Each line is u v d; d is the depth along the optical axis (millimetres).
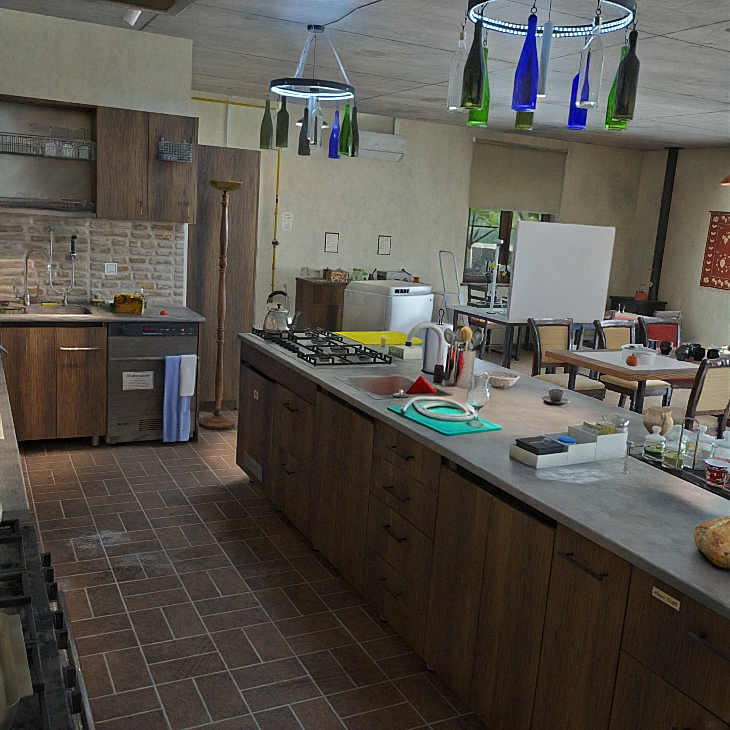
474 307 7099
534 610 2241
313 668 2885
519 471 2422
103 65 5264
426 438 2718
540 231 6387
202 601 3311
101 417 5139
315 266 8995
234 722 2553
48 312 5272
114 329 5062
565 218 10486
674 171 10162
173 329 5235
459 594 2590
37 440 5281
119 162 5145
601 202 10709
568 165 10326
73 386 5018
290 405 3935
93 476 4683
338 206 8970
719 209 9794
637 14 4052
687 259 10251
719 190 9787
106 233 5483
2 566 1705
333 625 3194
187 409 5340
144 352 5178
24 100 4887
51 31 5083
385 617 3069
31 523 3963
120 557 3660
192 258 5964
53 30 5087
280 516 4280
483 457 2539
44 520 4010
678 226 10368
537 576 2225
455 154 9522
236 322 6228
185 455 5189
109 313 5181
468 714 2681
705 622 1713
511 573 2333
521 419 3068
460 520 2573
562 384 6067
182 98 5537
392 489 2990
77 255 5429
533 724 2258
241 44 5529
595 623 2020
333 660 2945
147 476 4748
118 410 5180
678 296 10397
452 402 3112
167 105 5501
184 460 5087
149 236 5622
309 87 7266
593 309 6827
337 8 4360
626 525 2040
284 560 3750
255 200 6092
